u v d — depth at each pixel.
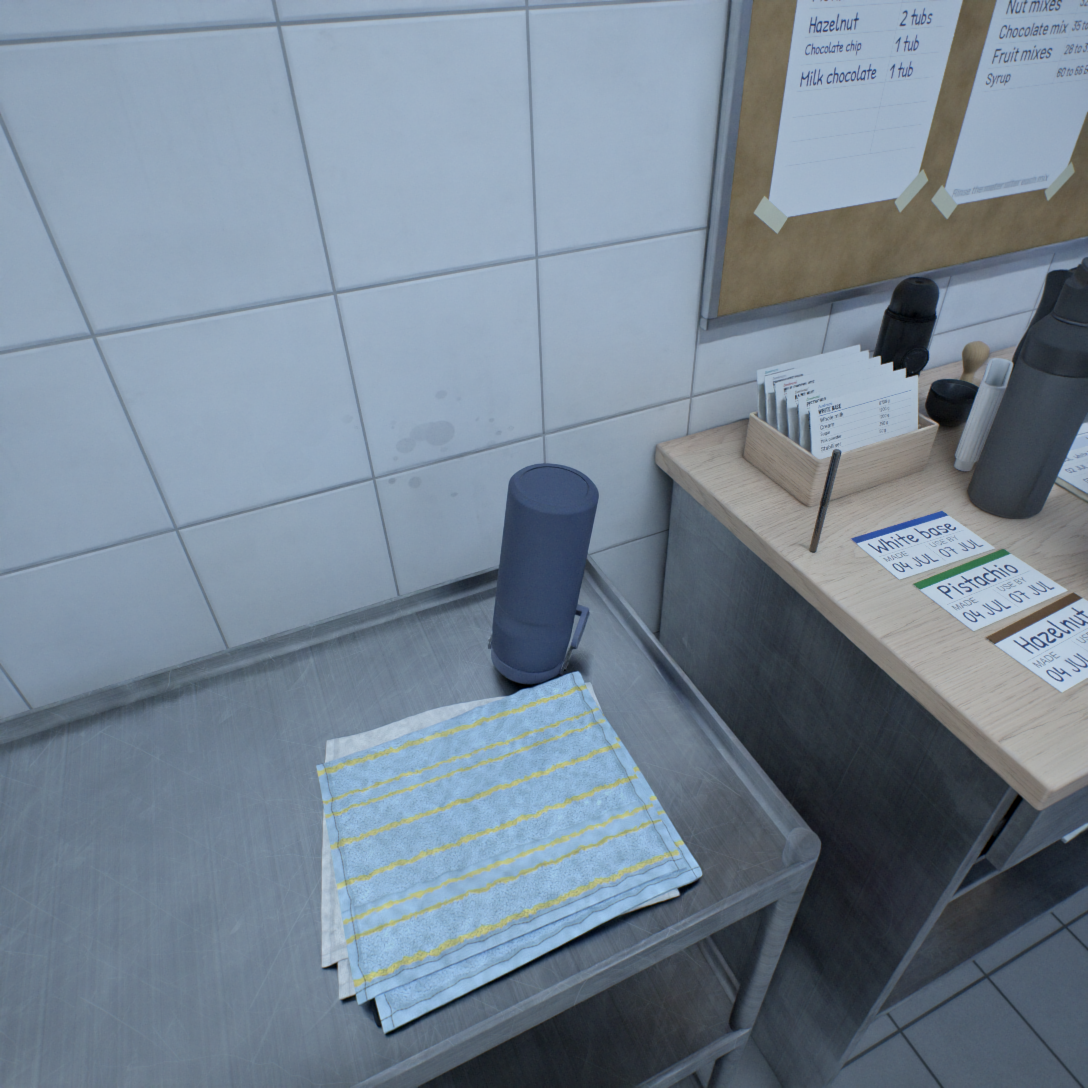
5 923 0.571
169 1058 0.495
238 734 0.708
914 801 0.688
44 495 0.654
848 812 0.791
